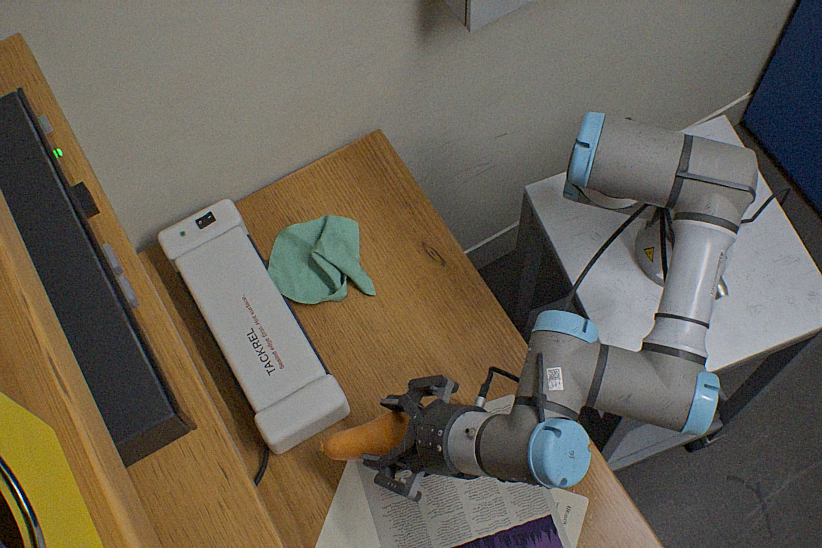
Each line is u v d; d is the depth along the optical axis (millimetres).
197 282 1222
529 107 1613
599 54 1590
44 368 259
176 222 1327
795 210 2140
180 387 684
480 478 1180
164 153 1186
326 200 1342
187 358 694
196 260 1235
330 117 1318
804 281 1285
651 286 1288
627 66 1684
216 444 667
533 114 1642
